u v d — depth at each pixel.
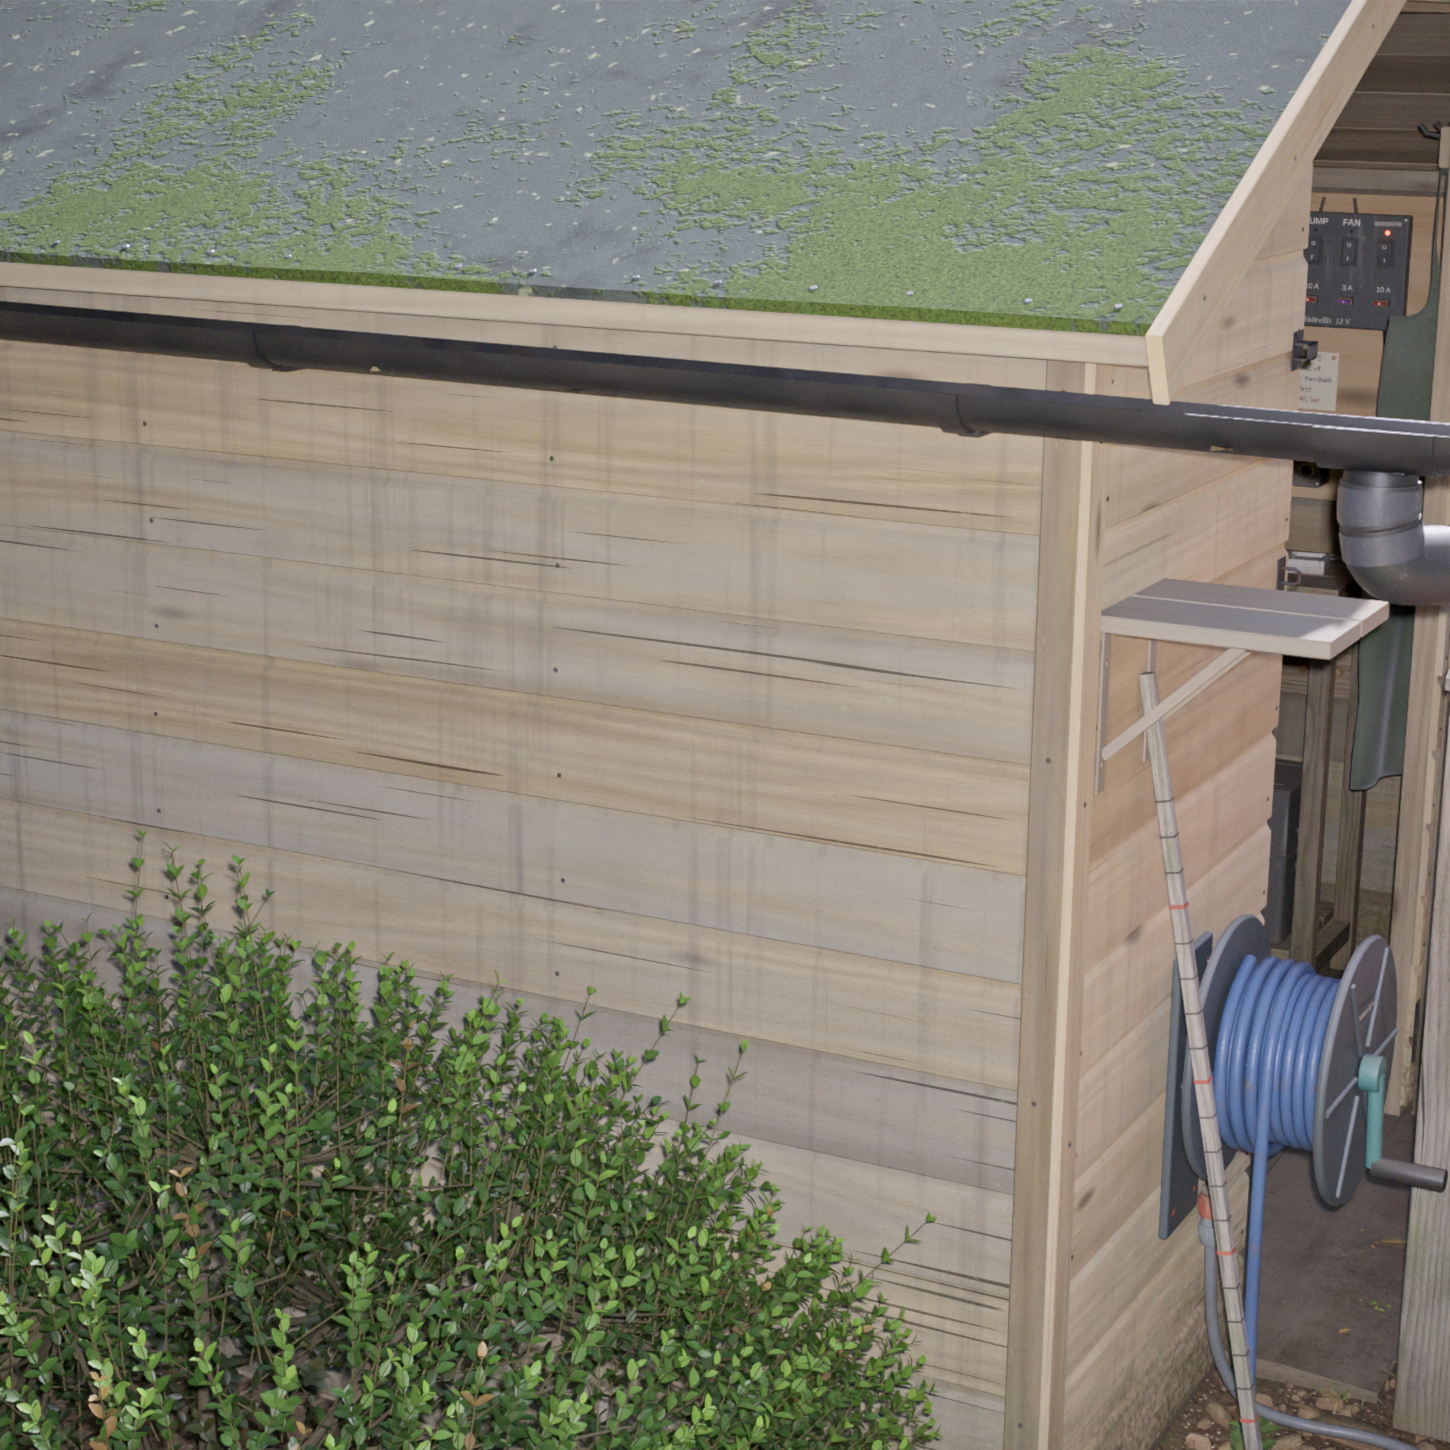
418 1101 3.310
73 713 3.437
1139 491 2.884
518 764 3.130
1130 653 2.926
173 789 3.387
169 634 3.335
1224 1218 3.052
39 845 3.516
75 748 3.450
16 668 3.466
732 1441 2.562
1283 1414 3.478
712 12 3.345
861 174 2.922
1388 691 4.482
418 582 3.149
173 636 3.332
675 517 2.961
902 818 2.909
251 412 3.202
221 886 3.384
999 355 2.650
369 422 3.125
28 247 3.205
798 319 2.742
